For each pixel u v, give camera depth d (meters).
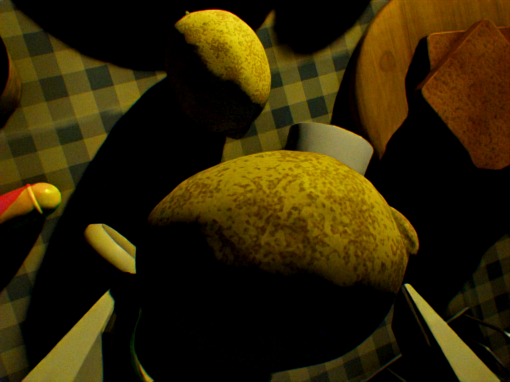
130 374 0.391
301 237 0.136
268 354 0.143
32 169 0.366
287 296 0.134
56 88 0.369
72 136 0.373
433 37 0.424
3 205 0.338
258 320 0.136
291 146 0.377
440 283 0.471
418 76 0.436
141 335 0.347
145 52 0.387
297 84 0.424
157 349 0.350
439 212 0.450
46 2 0.366
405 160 0.435
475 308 0.483
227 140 0.408
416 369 0.148
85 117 0.375
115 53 0.381
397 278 0.152
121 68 0.382
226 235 0.138
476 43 0.421
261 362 0.145
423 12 0.435
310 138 0.366
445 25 0.442
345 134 0.362
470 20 0.449
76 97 0.373
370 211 0.147
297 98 0.424
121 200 0.385
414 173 0.438
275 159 0.155
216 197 0.144
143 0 0.385
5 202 0.339
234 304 0.135
